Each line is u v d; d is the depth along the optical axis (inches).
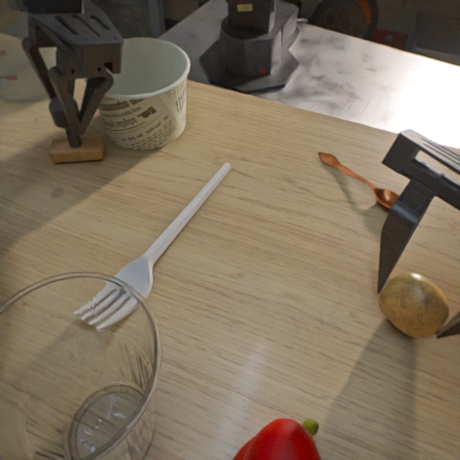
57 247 14.91
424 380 12.12
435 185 10.78
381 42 72.58
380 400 11.75
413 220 10.98
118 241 15.12
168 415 11.42
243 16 31.57
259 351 12.60
